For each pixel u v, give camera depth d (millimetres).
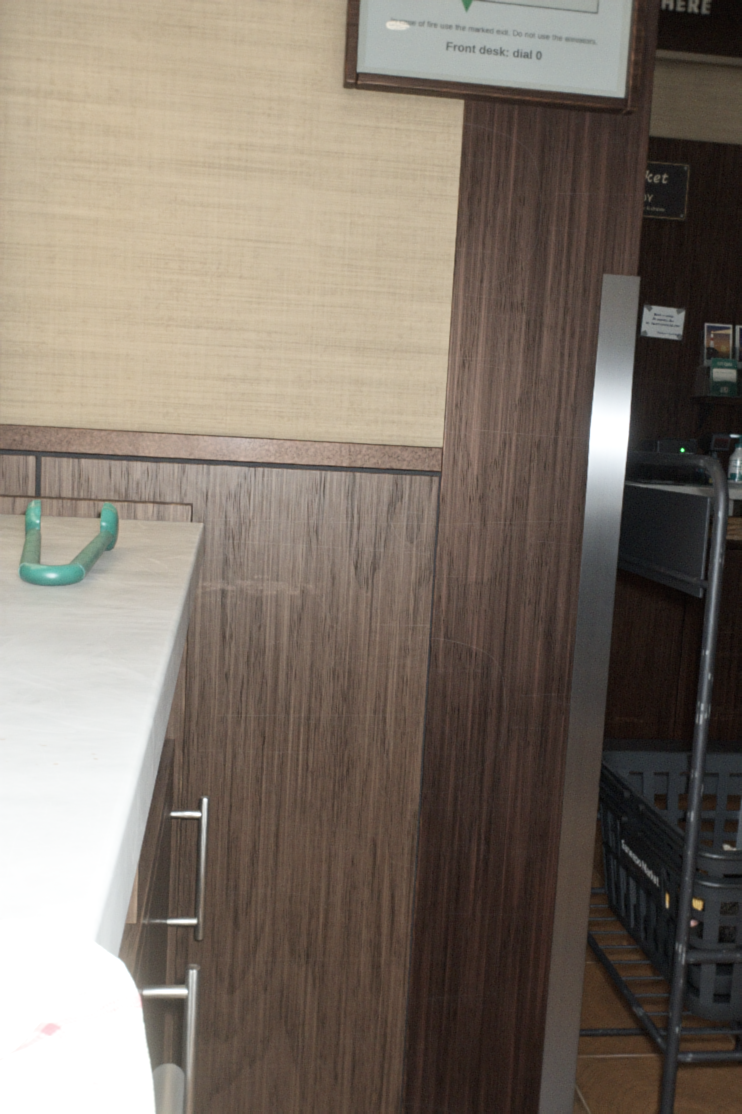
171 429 1284
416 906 1392
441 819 1383
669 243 3817
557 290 1322
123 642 560
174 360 1275
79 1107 167
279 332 1287
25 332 1251
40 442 1260
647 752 1722
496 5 1261
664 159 3780
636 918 1653
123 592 720
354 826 1363
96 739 389
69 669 494
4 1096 161
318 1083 1397
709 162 3801
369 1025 1396
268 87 1253
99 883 270
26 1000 201
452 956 1406
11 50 1214
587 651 1378
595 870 2615
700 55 3737
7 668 489
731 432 3926
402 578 1333
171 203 1254
